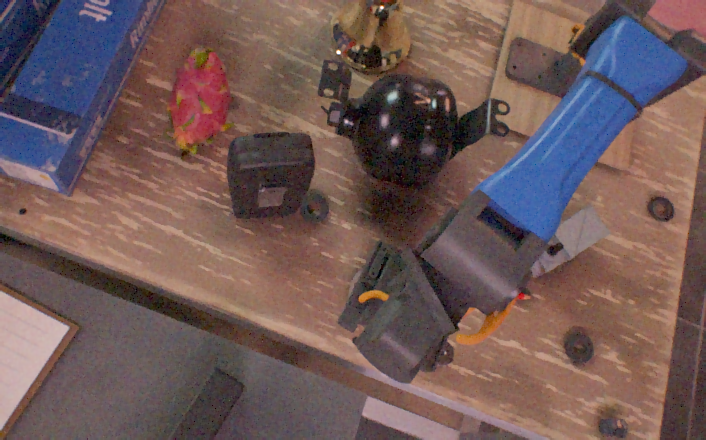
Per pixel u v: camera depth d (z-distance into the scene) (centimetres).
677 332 170.9
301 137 61.9
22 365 64.2
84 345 66.4
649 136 91.9
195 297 71.4
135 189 74.2
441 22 91.4
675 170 90.7
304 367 129.7
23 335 65.2
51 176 66.9
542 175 45.5
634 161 89.8
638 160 90.0
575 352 78.2
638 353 79.9
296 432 67.7
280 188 63.5
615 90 45.9
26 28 74.1
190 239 73.5
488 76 89.8
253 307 72.3
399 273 59.5
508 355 76.4
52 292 67.6
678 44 47.5
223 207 75.6
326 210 77.3
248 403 67.7
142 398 65.8
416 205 80.7
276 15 86.3
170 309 128.3
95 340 66.8
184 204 74.8
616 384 77.9
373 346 49.1
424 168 71.6
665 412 162.4
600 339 79.5
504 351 76.4
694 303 175.0
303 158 61.2
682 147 92.4
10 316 65.6
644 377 78.9
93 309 67.8
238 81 81.7
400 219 79.6
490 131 69.5
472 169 84.2
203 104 71.6
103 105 72.9
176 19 83.0
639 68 46.4
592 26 51.1
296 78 83.5
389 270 62.1
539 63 89.8
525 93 88.7
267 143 60.8
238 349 69.4
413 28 90.1
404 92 70.1
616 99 46.1
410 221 79.8
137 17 74.5
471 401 73.6
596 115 46.0
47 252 127.3
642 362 79.6
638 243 85.4
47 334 65.7
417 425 130.2
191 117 71.8
